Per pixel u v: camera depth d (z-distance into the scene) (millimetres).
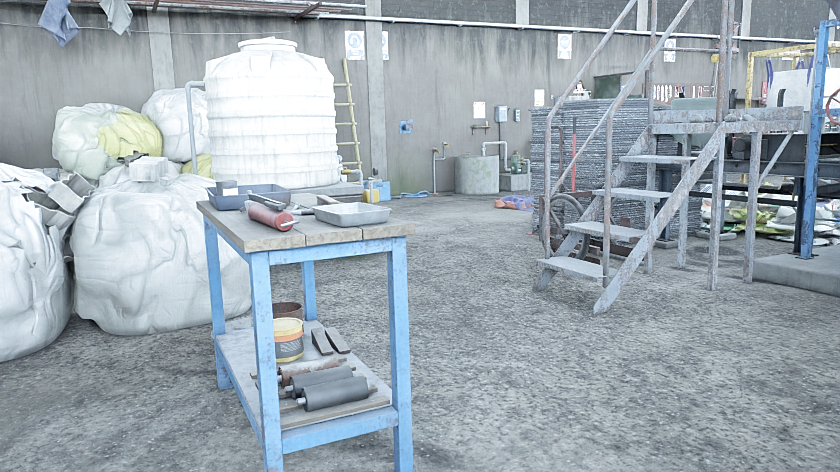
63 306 3375
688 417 2223
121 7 7265
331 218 1737
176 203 3337
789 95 9420
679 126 3960
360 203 1921
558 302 3708
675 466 1910
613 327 3225
